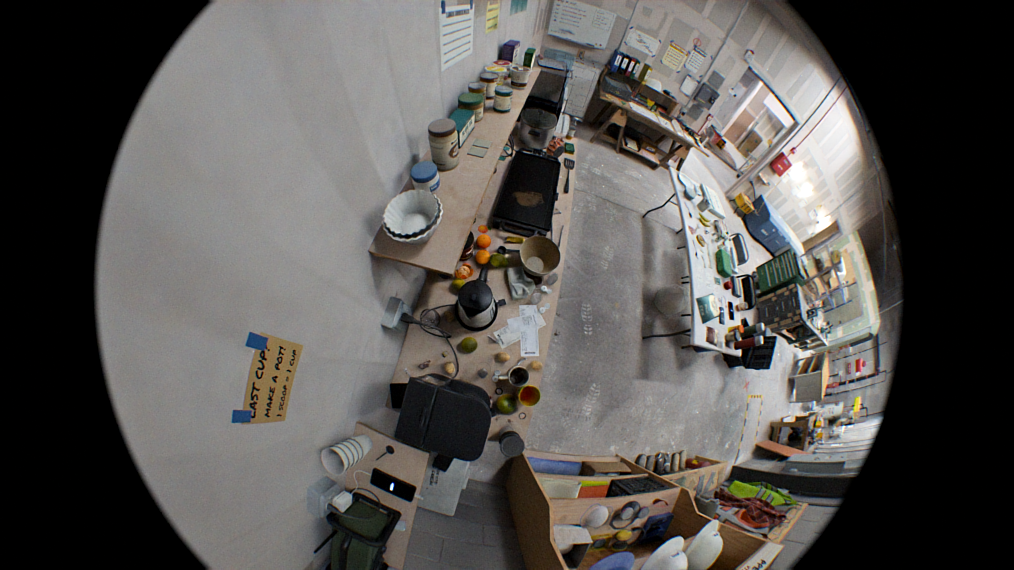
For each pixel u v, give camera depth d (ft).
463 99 2.045
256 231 0.639
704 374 6.044
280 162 0.643
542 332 3.208
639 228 7.750
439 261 1.703
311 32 0.350
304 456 1.049
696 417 5.502
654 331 6.456
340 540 0.910
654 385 5.874
